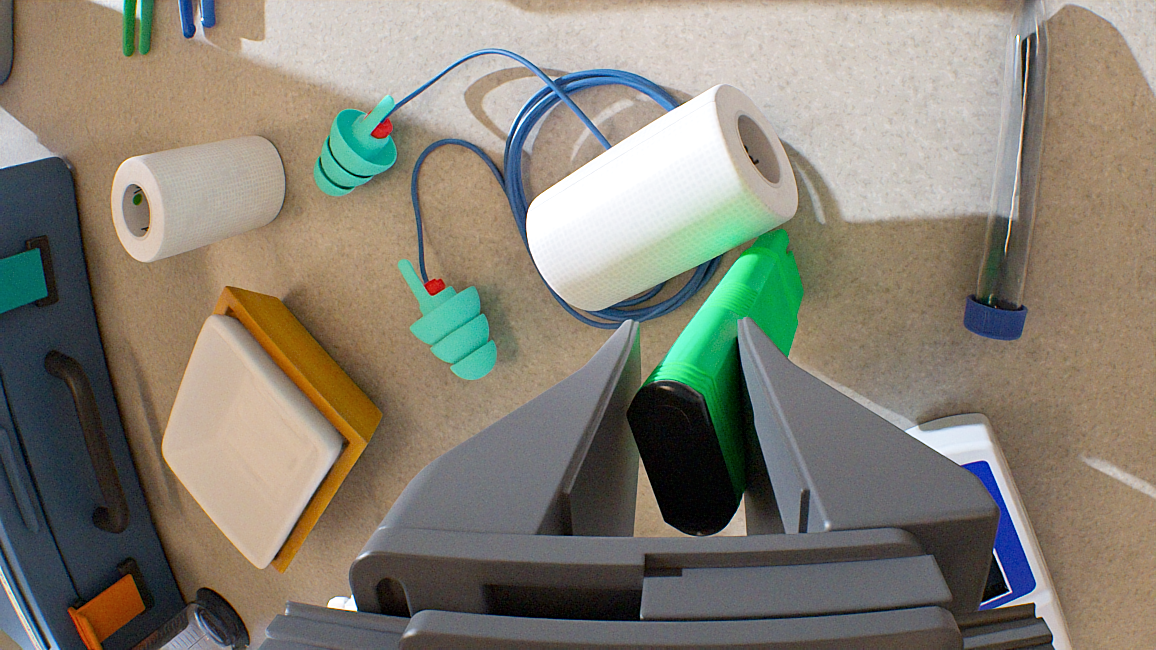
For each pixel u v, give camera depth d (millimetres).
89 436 352
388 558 70
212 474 340
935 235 237
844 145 240
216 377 315
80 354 381
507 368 303
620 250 218
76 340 378
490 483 84
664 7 246
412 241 302
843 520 72
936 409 252
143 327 384
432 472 87
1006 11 209
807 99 239
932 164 231
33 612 336
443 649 59
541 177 277
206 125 326
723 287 176
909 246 241
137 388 402
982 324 220
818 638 55
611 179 215
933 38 220
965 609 73
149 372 393
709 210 201
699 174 198
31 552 327
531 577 69
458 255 297
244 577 415
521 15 262
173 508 424
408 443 332
